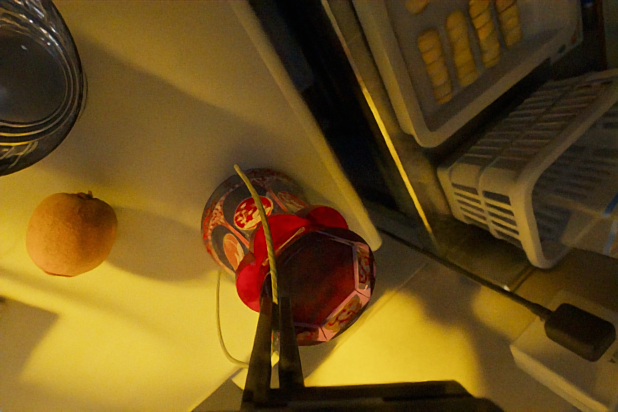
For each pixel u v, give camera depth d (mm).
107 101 228
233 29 249
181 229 274
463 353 373
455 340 389
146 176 251
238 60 257
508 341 358
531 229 313
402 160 386
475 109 357
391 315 462
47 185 227
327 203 328
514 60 382
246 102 268
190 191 268
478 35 366
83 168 233
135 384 294
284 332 107
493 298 404
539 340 306
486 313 394
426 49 337
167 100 243
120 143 238
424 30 345
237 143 274
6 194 218
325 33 327
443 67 346
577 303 313
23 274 235
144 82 234
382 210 568
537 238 321
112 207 247
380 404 70
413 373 385
